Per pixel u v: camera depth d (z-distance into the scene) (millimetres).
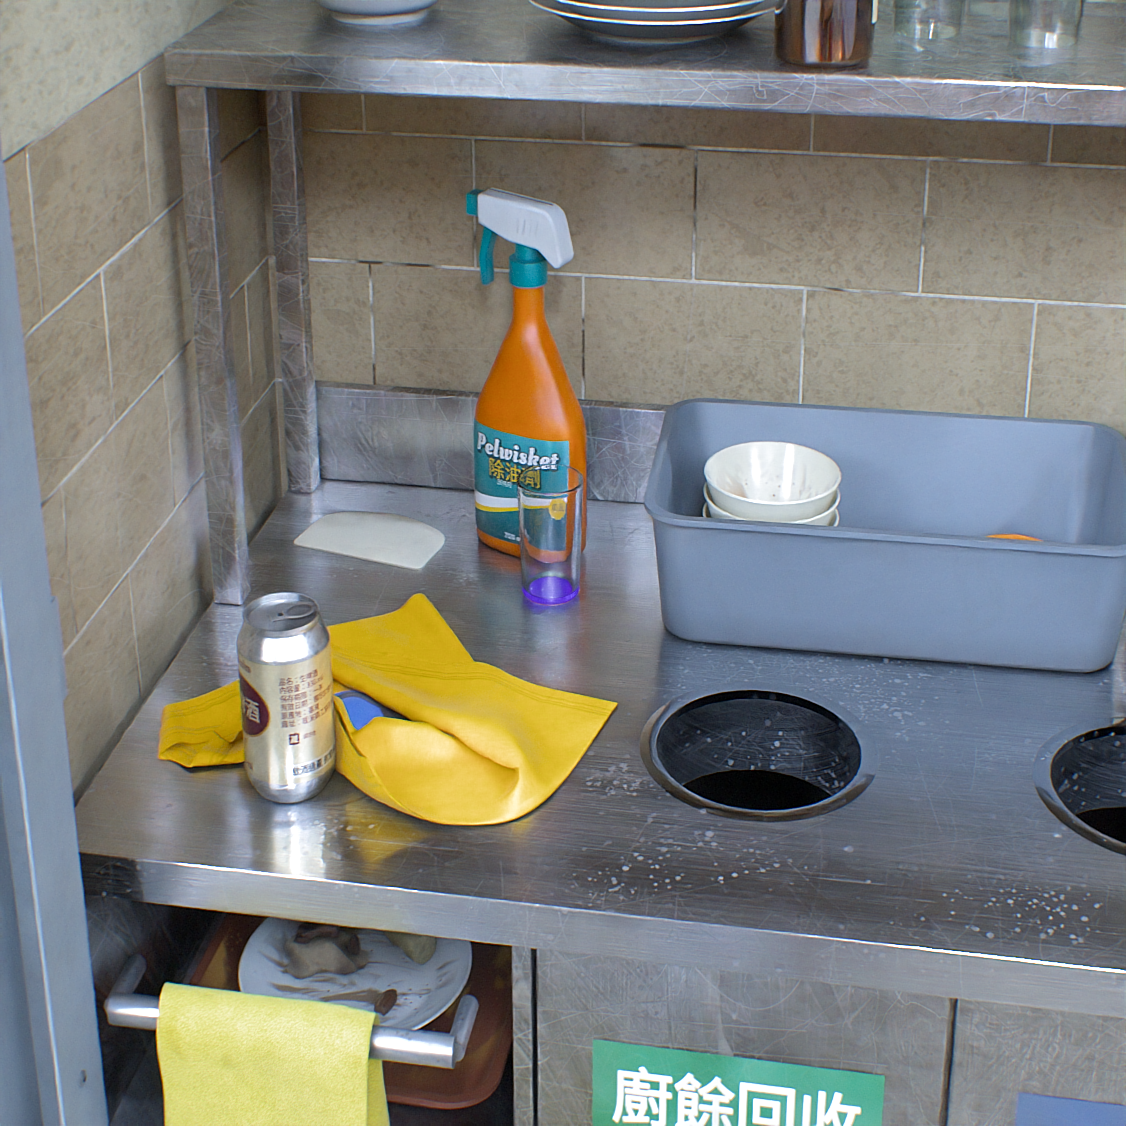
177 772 1384
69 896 1232
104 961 1382
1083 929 1222
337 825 1326
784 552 1489
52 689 1187
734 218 1670
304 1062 1249
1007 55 1388
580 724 1432
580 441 1629
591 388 1751
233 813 1339
